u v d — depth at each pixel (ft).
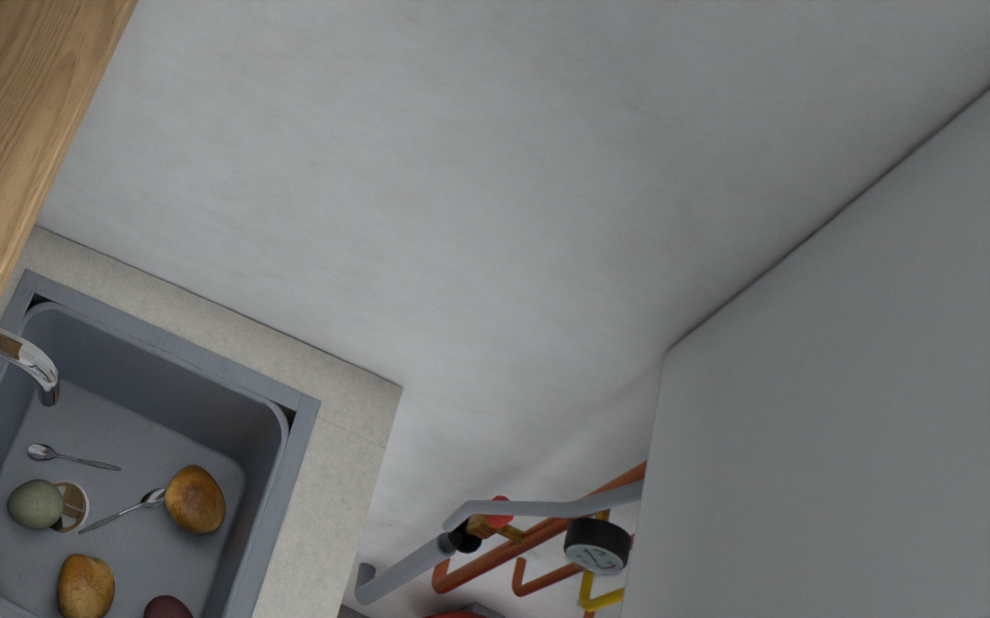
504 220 2.339
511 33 1.859
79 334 3.571
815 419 1.608
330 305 3.100
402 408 3.435
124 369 3.636
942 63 1.365
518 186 2.214
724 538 1.806
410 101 2.171
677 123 1.808
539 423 3.043
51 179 1.930
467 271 2.589
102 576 3.546
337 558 3.102
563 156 2.057
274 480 3.204
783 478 1.658
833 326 1.632
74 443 3.917
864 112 1.530
